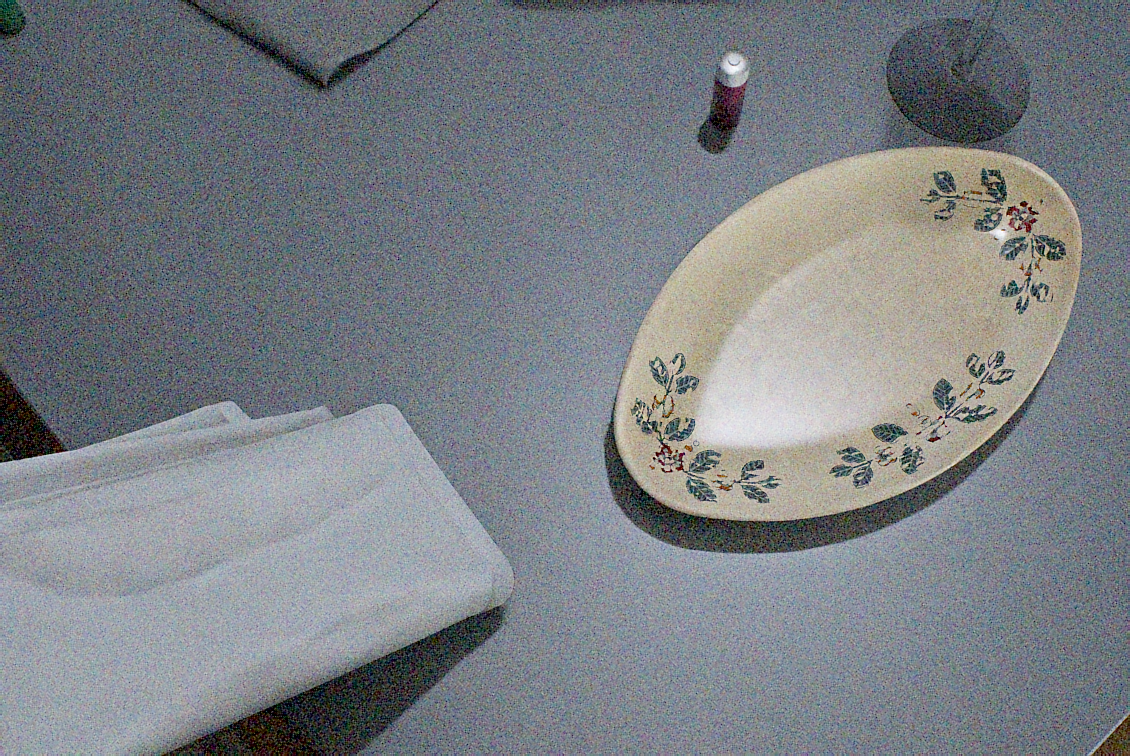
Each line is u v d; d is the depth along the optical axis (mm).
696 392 695
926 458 673
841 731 650
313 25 762
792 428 689
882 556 677
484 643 664
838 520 683
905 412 692
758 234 714
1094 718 651
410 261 727
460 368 708
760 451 685
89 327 715
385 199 738
